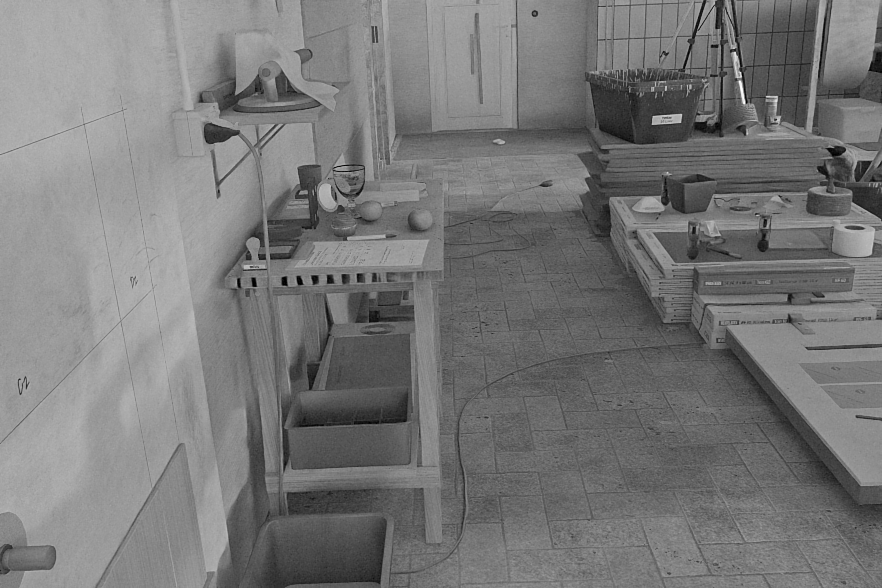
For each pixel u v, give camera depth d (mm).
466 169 6769
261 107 1827
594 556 2098
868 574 1993
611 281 4051
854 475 2146
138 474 1335
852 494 2158
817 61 6890
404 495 2389
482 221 5211
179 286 1570
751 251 3606
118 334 1278
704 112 7402
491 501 2343
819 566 2027
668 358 3190
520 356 3264
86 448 1153
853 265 3397
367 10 5504
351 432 2052
